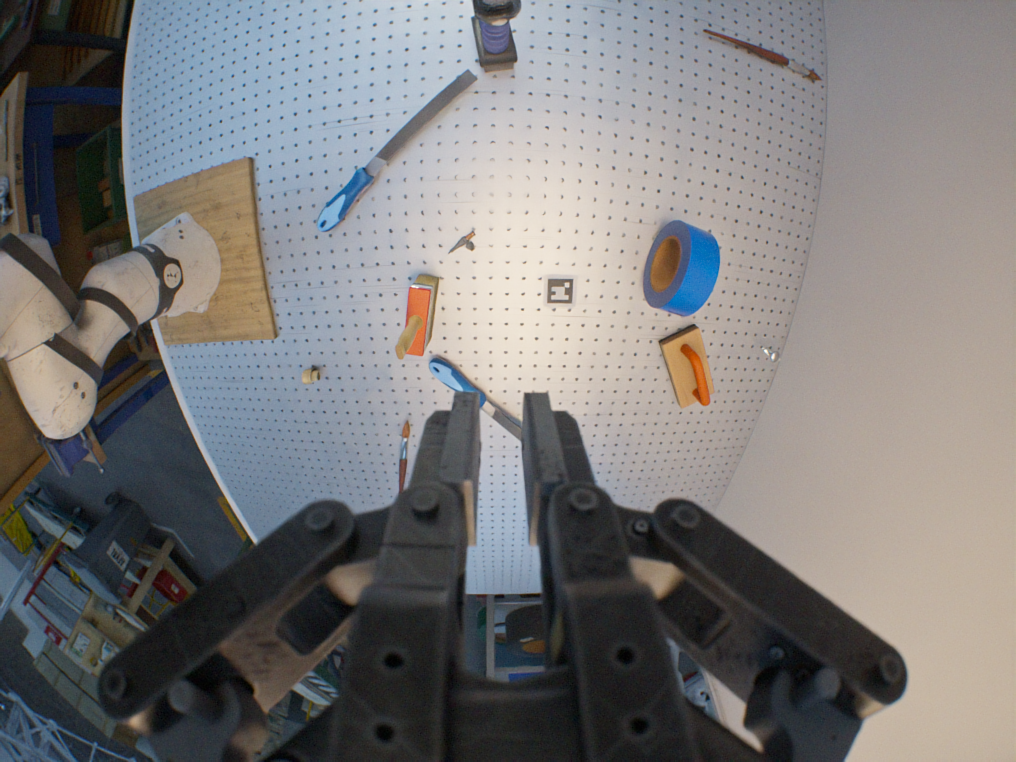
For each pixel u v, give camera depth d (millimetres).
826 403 501
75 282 821
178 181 397
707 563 50
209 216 439
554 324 586
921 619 224
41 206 361
